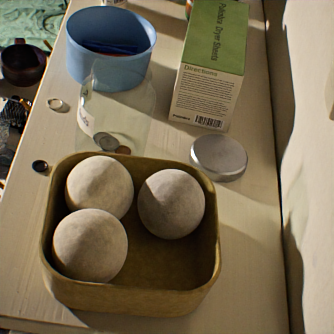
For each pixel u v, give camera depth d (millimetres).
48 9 1795
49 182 645
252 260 690
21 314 588
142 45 898
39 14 1770
